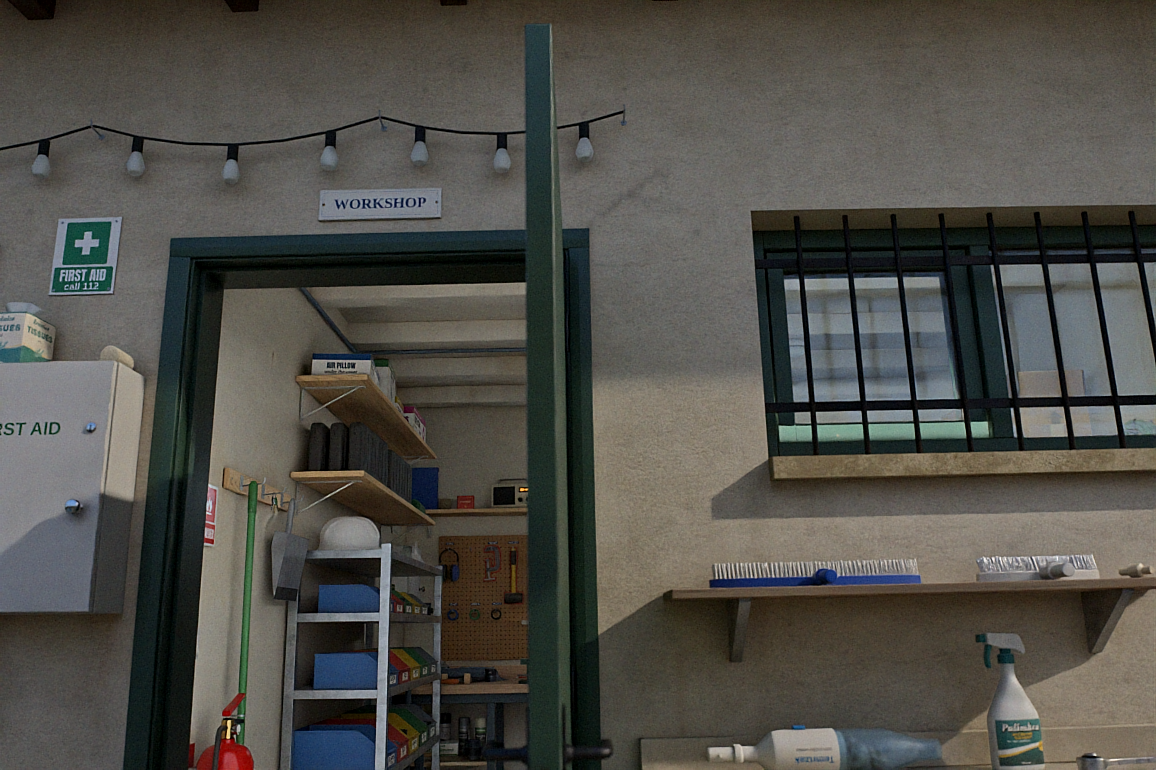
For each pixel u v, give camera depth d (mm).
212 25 2436
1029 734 1854
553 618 1176
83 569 1935
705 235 2268
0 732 1998
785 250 2401
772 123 2342
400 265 2306
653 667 2018
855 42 2399
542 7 2436
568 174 2314
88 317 2236
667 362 2189
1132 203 2277
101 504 1978
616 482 2120
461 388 5480
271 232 2285
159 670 2031
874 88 2364
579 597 2045
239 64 2405
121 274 2262
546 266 1295
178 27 2436
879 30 2407
